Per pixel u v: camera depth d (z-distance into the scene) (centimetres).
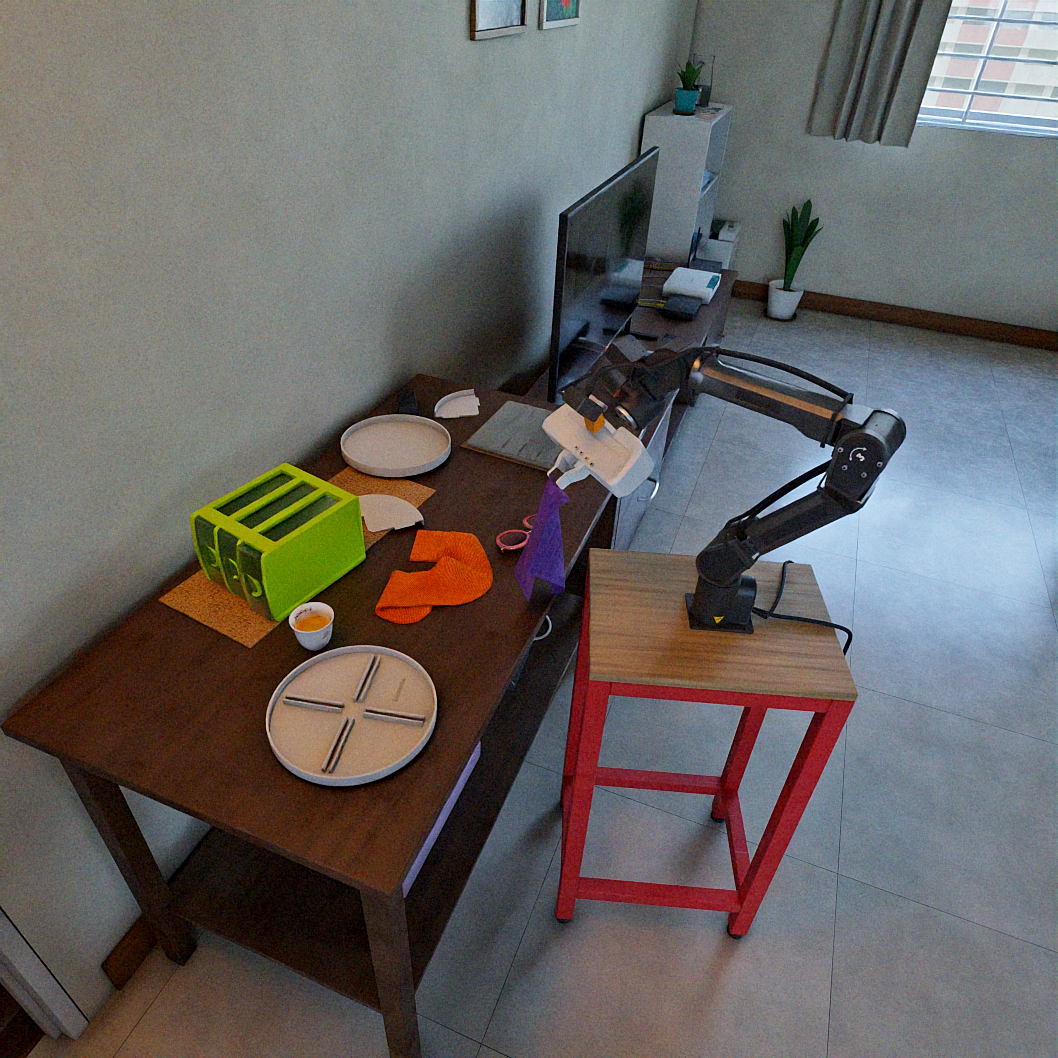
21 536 99.9
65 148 92.1
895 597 242.8
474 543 135.4
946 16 343.4
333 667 110.6
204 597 122.5
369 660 110.9
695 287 316.8
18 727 101.5
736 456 308.6
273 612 116.9
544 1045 138.7
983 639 229.1
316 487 125.7
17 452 96.3
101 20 92.2
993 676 217.1
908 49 351.9
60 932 125.4
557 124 244.4
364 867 88.1
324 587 125.1
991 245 396.3
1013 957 154.8
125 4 94.6
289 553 115.7
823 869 168.2
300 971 128.6
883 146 389.6
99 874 130.8
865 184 401.8
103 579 114.9
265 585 113.4
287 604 119.7
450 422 172.2
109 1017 139.4
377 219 160.2
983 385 372.6
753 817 177.8
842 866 169.0
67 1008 131.8
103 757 98.3
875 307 432.4
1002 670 219.1
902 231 407.6
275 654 113.8
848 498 93.7
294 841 90.3
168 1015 140.0
